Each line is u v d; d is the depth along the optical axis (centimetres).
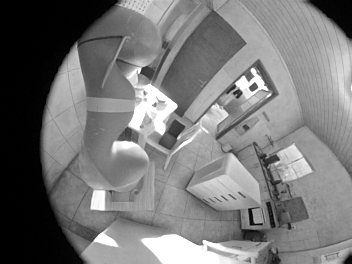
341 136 80.0
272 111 195.7
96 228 31.9
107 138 15.0
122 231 28.2
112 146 18.5
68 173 30.3
